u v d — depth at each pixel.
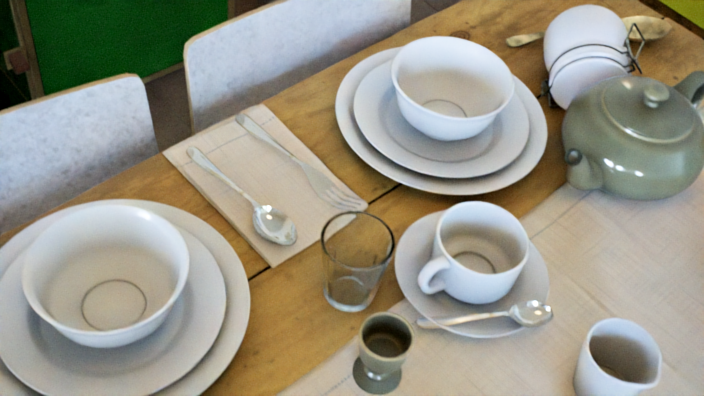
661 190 0.937
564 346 0.853
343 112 1.009
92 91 0.917
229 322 0.806
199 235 0.868
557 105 1.085
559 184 1.001
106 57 1.934
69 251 0.799
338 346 0.825
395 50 1.093
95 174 0.978
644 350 0.796
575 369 0.811
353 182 0.969
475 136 1.021
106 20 1.868
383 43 1.140
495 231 0.885
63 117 0.915
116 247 0.822
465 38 1.166
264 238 0.897
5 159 0.901
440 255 0.823
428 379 0.812
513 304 0.865
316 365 0.809
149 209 0.882
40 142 0.916
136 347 0.786
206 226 0.873
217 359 0.777
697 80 1.000
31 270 0.750
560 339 0.858
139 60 2.007
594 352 0.824
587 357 0.768
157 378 0.754
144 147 0.993
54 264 0.786
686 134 0.937
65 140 0.932
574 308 0.885
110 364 0.772
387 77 1.058
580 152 0.893
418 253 0.891
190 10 2.013
